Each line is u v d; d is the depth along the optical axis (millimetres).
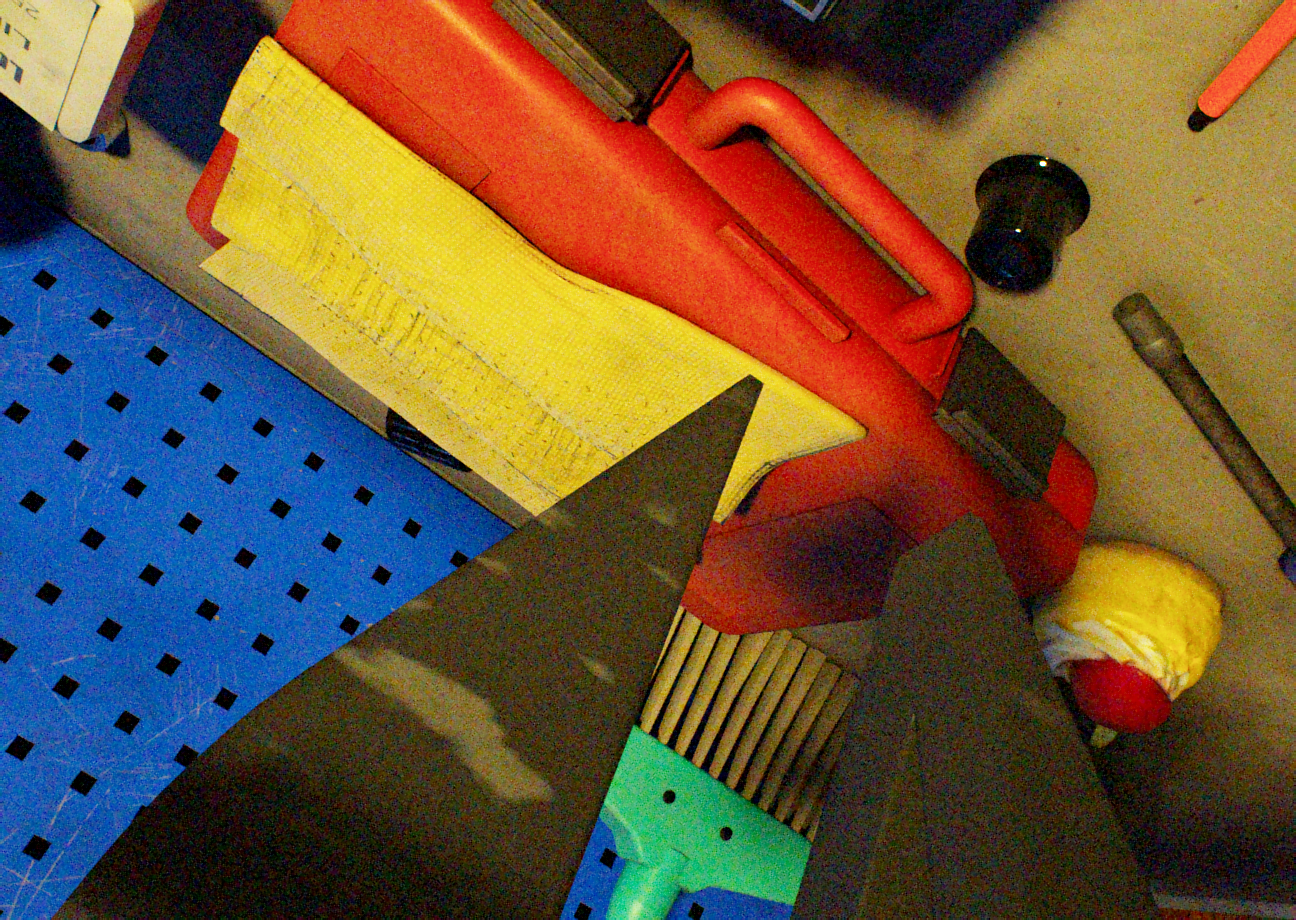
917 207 401
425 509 758
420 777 56
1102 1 314
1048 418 439
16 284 674
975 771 85
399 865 53
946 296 388
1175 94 326
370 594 726
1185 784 665
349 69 378
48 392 667
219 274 529
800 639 735
